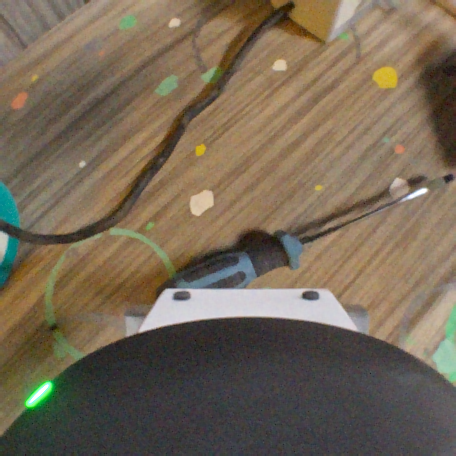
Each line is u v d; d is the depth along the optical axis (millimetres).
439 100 306
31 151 301
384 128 299
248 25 330
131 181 291
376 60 318
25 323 263
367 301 262
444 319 257
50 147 301
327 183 287
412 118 301
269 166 291
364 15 333
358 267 269
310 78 313
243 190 287
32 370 254
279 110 305
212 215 282
